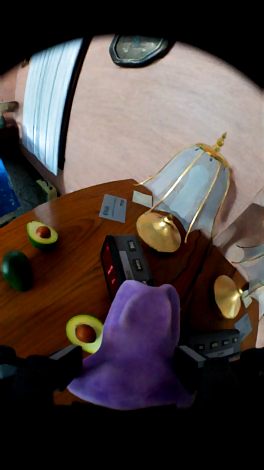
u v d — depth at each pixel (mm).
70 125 758
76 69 435
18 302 224
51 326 222
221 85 215
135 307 100
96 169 819
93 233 396
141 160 605
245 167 335
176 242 425
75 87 545
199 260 458
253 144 273
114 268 256
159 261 404
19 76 773
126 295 116
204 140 388
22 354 161
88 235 387
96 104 560
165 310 98
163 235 407
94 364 71
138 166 632
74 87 541
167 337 82
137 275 258
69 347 70
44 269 291
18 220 339
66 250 339
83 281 306
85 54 348
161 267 393
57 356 52
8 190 778
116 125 576
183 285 376
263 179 304
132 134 557
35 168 1480
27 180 1592
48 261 306
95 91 509
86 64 404
